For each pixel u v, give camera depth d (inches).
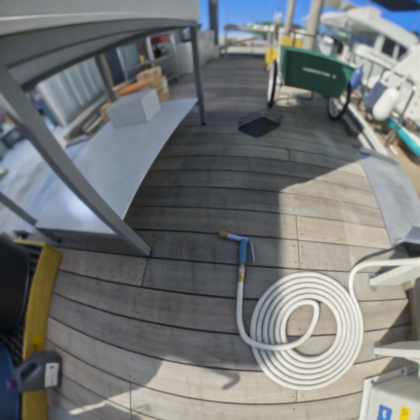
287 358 23.38
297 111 54.41
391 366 22.83
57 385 15.71
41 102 39.90
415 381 16.25
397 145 53.83
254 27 88.52
